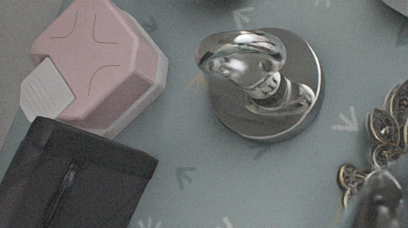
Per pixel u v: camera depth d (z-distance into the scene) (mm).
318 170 239
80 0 276
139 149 280
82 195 223
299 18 263
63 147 201
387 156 206
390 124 222
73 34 272
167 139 275
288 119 236
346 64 247
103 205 240
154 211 267
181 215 261
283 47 204
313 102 233
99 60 261
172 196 265
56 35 277
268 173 248
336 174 236
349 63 247
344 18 253
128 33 258
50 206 208
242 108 246
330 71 249
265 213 244
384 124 212
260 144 254
